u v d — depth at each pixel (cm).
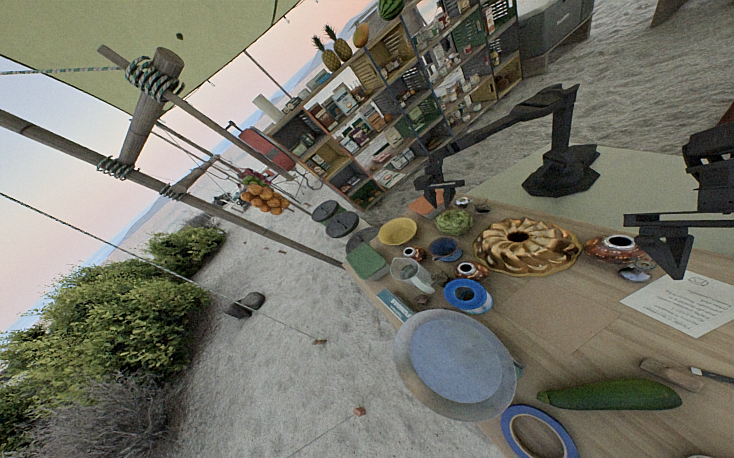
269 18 153.0
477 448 91.1
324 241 265.1
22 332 327.6
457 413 33.3
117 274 520.9
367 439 114.8
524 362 48.1
